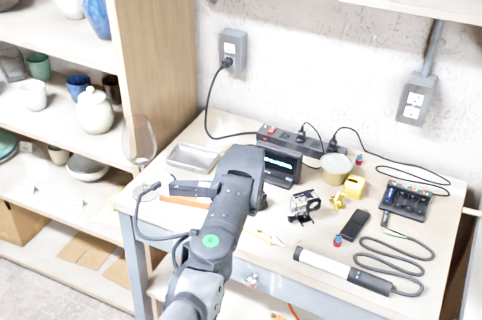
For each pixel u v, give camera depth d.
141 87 1.343
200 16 1.510
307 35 1.391
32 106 1.658
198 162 1.431
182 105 1.577
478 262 1.184
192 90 1.609
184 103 1.585
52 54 1.348
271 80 1.523
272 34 1.436
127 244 1.414
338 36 1.353
